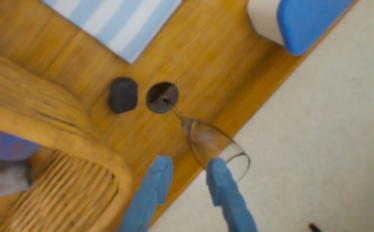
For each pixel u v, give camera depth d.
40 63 0.302
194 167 0.498
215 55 0.443
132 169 0.225
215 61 0.451
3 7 0.257
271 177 0.406
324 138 0.386
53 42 0.298
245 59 0.489
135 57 0.354
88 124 0.247
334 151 0.367
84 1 0.288
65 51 0.310
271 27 0.394
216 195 0.192
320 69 0.456
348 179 0.337
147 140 0.464
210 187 0.209
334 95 0.413
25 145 0.285
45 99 0.240
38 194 0.340
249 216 0.158
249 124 0.492
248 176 0.433
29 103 0.198
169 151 0.513
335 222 0.321
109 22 0.307
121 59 0.354
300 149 0.401
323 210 0.336
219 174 0.204
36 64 0.300
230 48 0.454
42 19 0.280
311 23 0.375
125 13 0.310
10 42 0.275
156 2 0.316
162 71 0.401
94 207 0.255
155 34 0.354
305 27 0.372
